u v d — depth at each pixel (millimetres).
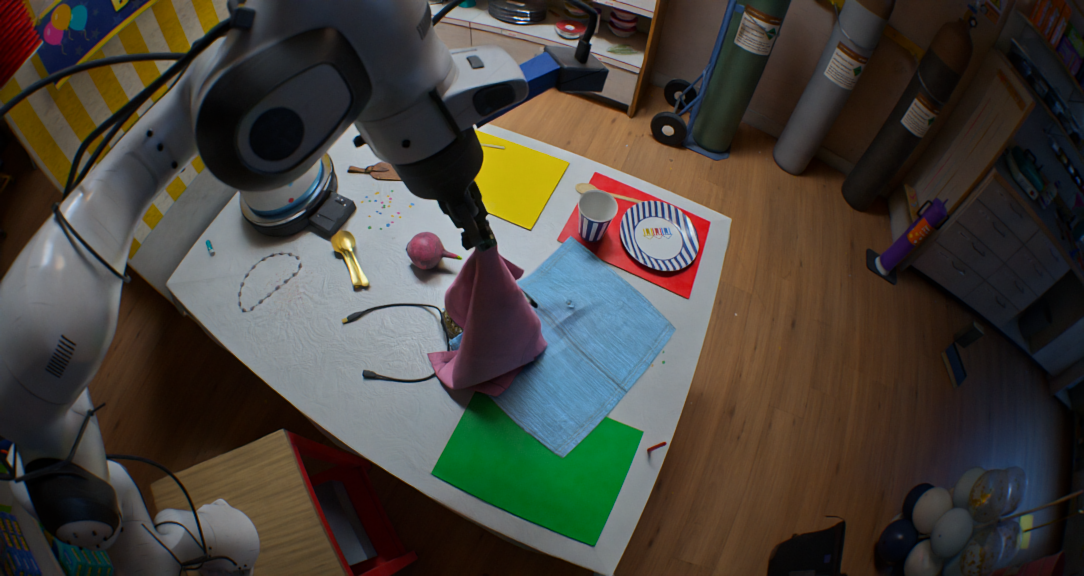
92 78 460
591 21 292
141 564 286
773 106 2107
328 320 785
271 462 718
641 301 816
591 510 606
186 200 832
